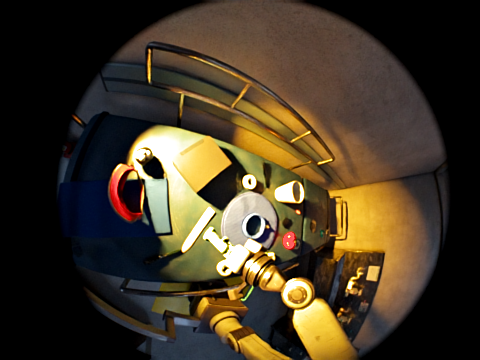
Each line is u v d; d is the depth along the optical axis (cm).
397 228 64.8
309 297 9.9
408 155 34.0
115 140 17.3
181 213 30.8
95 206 12.4
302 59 17.4
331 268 91.7
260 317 117.9
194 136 35.9
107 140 15.1
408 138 23.5
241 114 34.0
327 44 10.1
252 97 35.6
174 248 27.3
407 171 51.1
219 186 39.8
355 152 57.8
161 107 33.6
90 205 11.1
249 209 45.1
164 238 26.1
